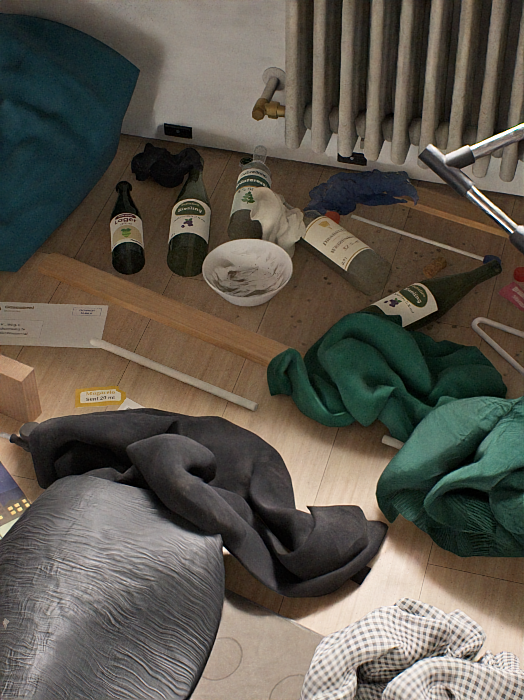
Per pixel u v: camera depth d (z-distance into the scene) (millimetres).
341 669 1831
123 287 2521
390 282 2544
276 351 2396
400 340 2275
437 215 2679
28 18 2610
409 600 1943
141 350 2425
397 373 2276
